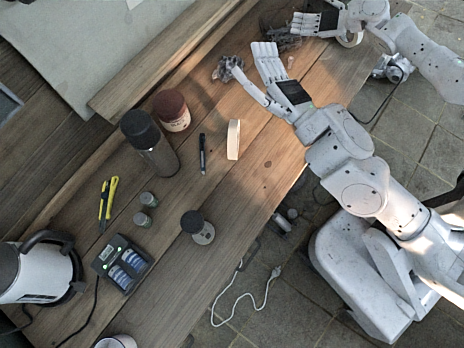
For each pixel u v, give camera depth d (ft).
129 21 2.095
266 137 2.854
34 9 1.477
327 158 1.641
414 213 1.594
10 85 1.667
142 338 2.241
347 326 4.712
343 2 2.949
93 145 2.651
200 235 2.155
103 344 2.122
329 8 3.097
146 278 2.414
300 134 1.728
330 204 5.490
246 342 4.699
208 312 4.895
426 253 1.597
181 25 2.454
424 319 4.663
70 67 1.897
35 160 2.167
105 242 2.538
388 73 6.104
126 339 2.134
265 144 2.826
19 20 1.451
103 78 2.207
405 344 4.540
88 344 2.226
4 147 1.859
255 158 2.775
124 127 1.959
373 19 2.422
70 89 2.002
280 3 3.525
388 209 1.617
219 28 3.193
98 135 2.633
